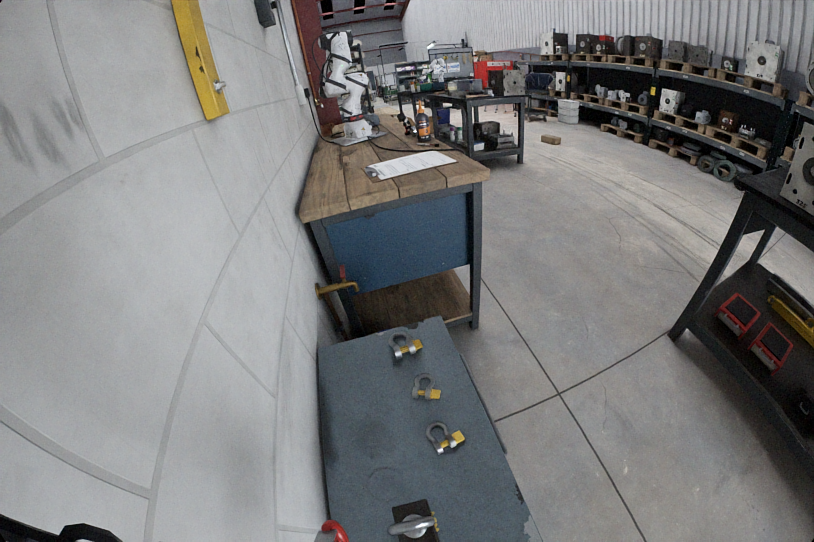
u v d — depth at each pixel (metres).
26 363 0.068
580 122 5.301
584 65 4.320
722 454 0.605
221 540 0.158
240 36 0.532
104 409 0.116
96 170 0.146
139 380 0.159
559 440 0.908
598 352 1.175
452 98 2.927
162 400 0.177
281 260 0.626
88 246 0.135
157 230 0.226
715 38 1.996
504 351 1.293
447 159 1.012
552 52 4.997
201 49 0.290
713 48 2.118
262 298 0.467
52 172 0.101
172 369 0.203
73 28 0.089
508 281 1.674
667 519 0.532
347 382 0.610
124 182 0.181
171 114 0.261
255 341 0.395
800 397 0.417
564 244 1.881
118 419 0.125
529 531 0.320
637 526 0.561
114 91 0.158
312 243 1.028
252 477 0.255
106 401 0.120
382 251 1.052
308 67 2.083
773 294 0.849
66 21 0.079
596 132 4.506
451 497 0.391
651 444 0.774
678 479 0.624
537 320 1.404
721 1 1.548
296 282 0.703
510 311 1.485
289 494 0.312
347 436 0.506
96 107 0.138
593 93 4.551
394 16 15.311
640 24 3.129
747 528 0.335
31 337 0.076
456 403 0.537
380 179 0.930
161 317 0.209
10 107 0.056
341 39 1.266
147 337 0.183
